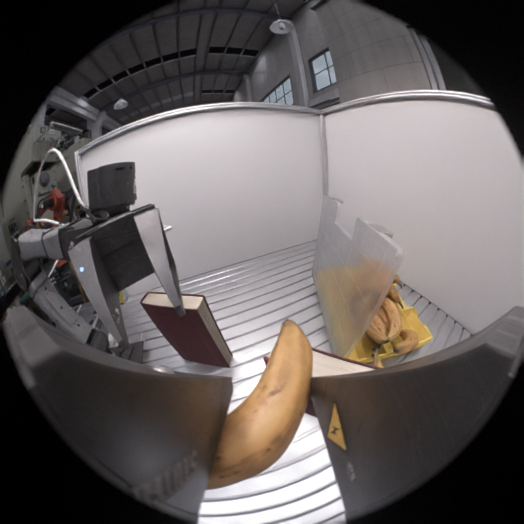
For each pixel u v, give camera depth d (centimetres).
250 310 54.0
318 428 22.3
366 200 61.7
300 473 13.2
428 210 37.4
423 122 25.3
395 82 34.1
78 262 7.9
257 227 77.5
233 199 67.4
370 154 50.7
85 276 7.9
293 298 56.9
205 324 28.3
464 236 26.9
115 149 37.5
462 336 25.9
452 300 33.4
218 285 67.3
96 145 32.0
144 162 45.8
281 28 123.0
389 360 31.1
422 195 37.8
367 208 62.6
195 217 64.2
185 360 38.2
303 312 50.9
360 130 49.1
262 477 13.0
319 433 20.7
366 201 61.9
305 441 19.6
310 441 19.4
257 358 39.5
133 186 16.9
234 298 59.7
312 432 21.8
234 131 54.4
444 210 31.8
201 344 31.4
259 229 78.4
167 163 50.1
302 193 78.8
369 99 36.1
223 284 68.0
